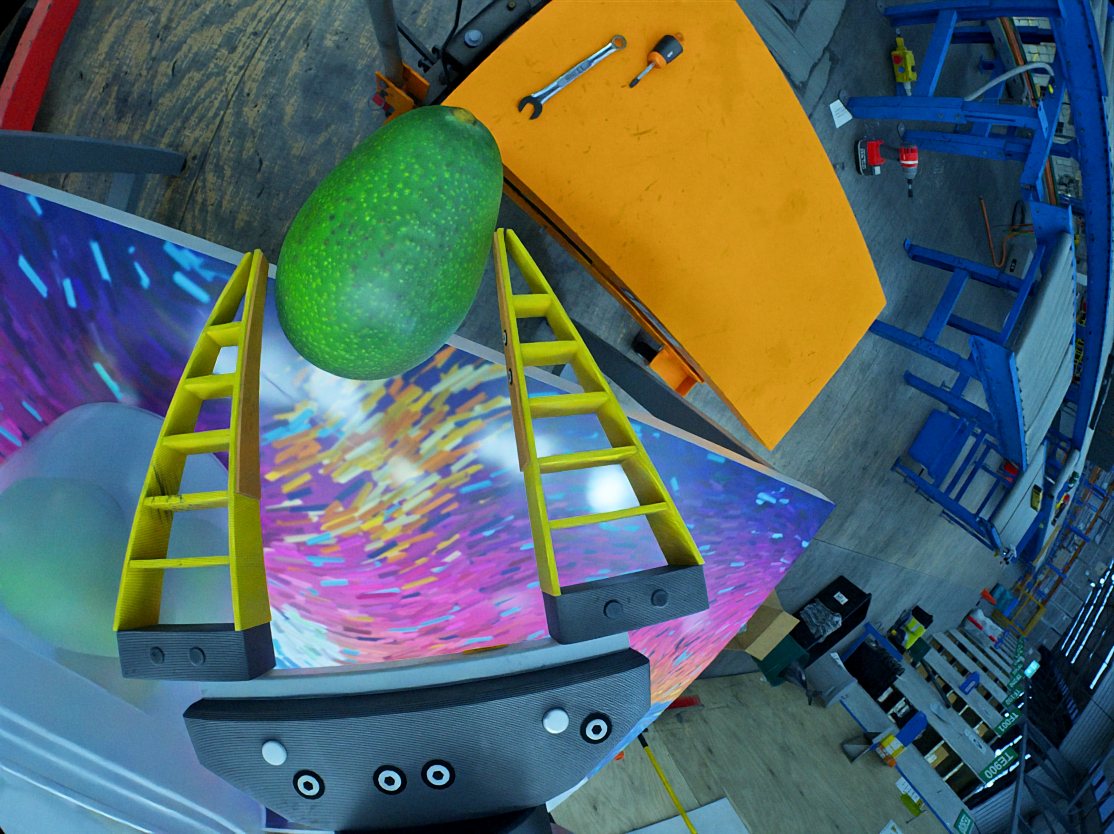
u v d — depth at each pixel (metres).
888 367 1.875
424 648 0.345
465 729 0.083
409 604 0.317
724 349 0.759
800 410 0.915
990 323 2.191
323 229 0.108
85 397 0.167
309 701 0.084
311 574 0.274
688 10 0.462
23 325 0.134
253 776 0.069
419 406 0.251
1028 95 0.907
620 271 0.625
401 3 0.689
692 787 1.775
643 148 0.548
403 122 0.109
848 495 2.262
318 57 0.690
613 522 0.351
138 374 0.178
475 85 0.442
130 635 0.073
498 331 1.149
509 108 0.469
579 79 0.476
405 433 0.255
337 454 0.245
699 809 1.643
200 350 0.101
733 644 2.299
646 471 0.119
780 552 0.480
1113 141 0.727
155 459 0.088
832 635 2.792
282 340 0.205
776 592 2.456
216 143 0.691
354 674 0.090
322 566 0.274
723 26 0.486
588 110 0.500
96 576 0.115
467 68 0.627
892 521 2.760
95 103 0.509
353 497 0.261
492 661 0.098
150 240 0.154
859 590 2.621
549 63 0.454
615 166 0.548
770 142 0.601
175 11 0.496
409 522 0.284
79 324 0.152
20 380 0.143
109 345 0.164
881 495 2.465
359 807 0.073
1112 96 0.644
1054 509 3.430
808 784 2.049
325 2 0.629
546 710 0.088
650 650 0.475
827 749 2.438
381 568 0.293
